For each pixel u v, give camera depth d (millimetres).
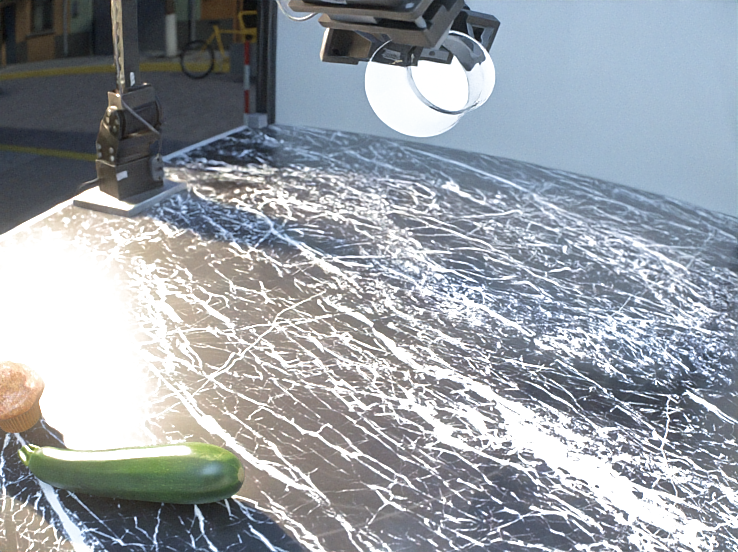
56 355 548
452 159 1217
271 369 557
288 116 1428
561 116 1155
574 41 1052
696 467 442
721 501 401
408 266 761
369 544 382
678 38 943
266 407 508
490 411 516
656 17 941
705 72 953
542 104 1159
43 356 544
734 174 1034
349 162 1154
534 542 382
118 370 537
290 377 548
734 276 804
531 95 1159
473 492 429
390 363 576
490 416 510
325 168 1112
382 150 1246
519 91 1165
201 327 613
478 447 475
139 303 649
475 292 709
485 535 390
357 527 395
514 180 1119
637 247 870
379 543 383
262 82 1370
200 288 686
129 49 782
